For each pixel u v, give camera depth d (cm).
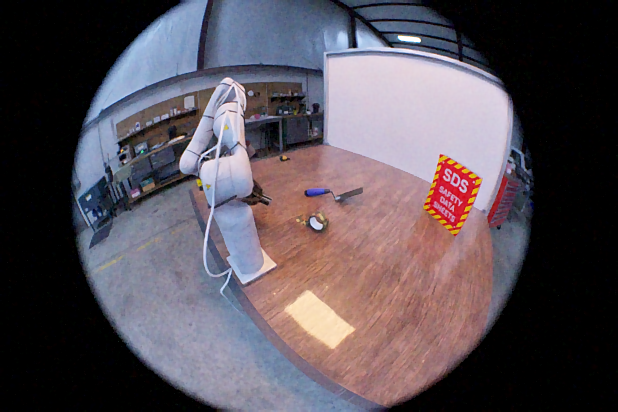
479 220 58.2
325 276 46.5
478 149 57.1
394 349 22.8
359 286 42.5
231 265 47.2
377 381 15.2
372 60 89.2
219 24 198.1
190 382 30.3
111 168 174.5
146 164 209.2
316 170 110.0
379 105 106.8
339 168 113.1
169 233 171.0
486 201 60.1
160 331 62.1
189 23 139.5
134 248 134.2
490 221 122.5
